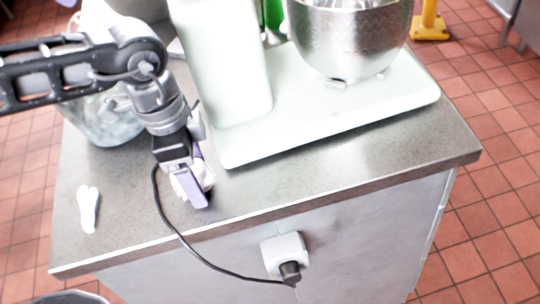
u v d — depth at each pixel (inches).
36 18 116.29
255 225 27.18
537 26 77.01
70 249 25.58
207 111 26.83
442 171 28.66
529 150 71.74
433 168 28.00
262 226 28.99
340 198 27.56
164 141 21.51
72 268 25.09
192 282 32.58
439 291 58.17
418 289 58.65
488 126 75.80
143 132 31.29
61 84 16.38
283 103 29.26
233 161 27.17
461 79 83.96
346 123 28.29
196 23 21.46
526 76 83.41
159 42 18.11
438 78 84.56
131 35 17.25
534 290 56.75
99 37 17.00
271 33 37.59
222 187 27.56
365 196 29.79
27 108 16.07
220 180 27.92
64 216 27.18
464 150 27.82
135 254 25.87
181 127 22.00
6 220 71.69
